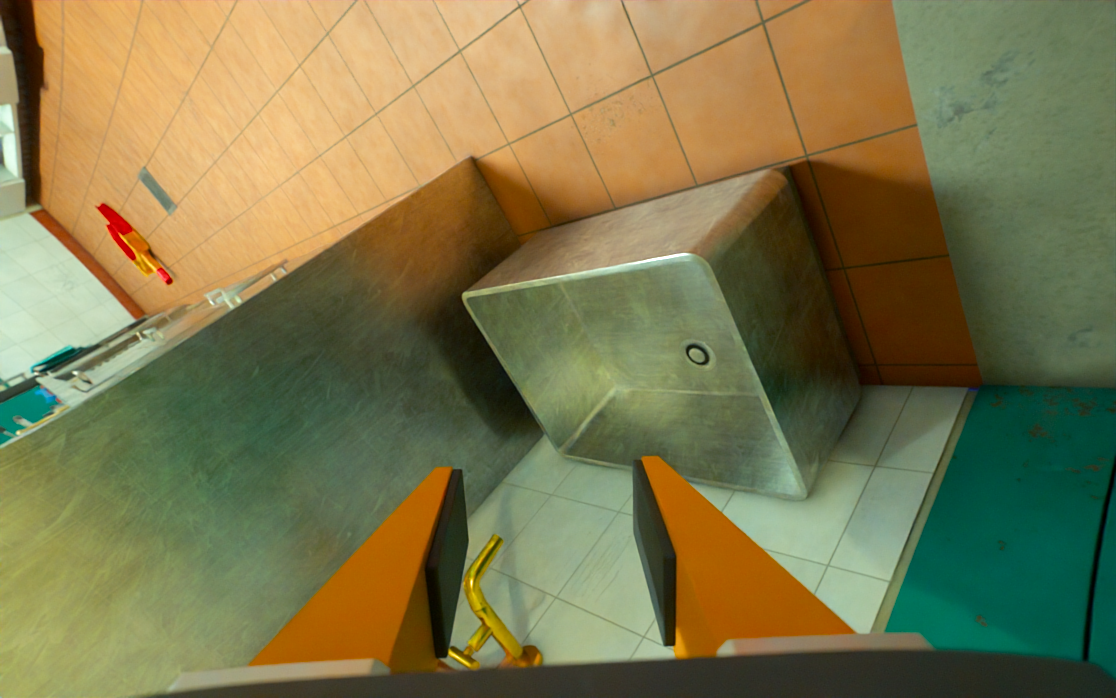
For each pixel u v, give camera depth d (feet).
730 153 3.300
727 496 3.477
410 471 4.286
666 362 4.390
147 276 13.475
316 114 5.642
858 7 2.552
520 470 4.798
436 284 4.428
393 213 4.219
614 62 3.397
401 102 4.770
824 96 2.831
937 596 2.447
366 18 4.428
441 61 4.225
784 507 3.214
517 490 4.583
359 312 4.057
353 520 4.024
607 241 3.355
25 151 13.264
